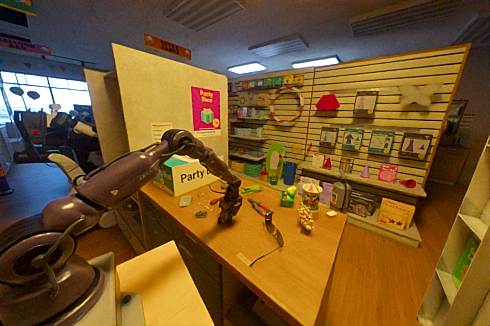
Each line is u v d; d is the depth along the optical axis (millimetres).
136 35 3315
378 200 2320
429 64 1793
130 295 425
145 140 1076
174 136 400
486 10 2181
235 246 611
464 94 3458
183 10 2329
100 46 3966
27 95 4643
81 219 276
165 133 422
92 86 1515
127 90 954
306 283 485
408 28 2692
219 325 723
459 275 527
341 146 2491
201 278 751
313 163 2539
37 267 235
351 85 2272
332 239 665
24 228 246
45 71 5208
